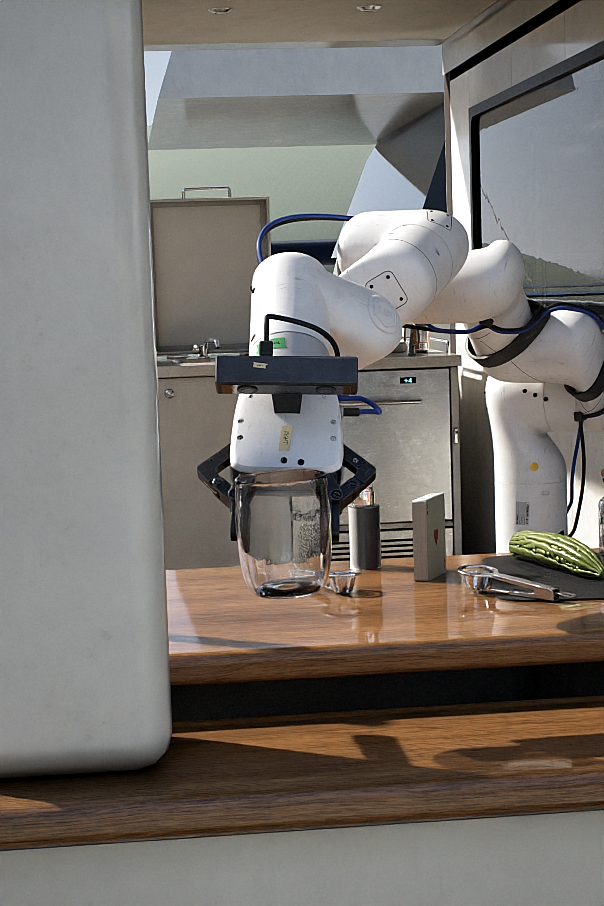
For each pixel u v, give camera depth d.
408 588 1.761
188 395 5.889
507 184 6.562
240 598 1.736
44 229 1.263
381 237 1.822
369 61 8.596
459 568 1.727
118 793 1.281
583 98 6.449
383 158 10.901
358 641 1.513
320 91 8.542
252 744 1.404
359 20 5.834
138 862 1.290
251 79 8.518
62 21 1.250
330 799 1.277
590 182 6.583
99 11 1.252
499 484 2.183
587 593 1.690
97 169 1.263
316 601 1.706
